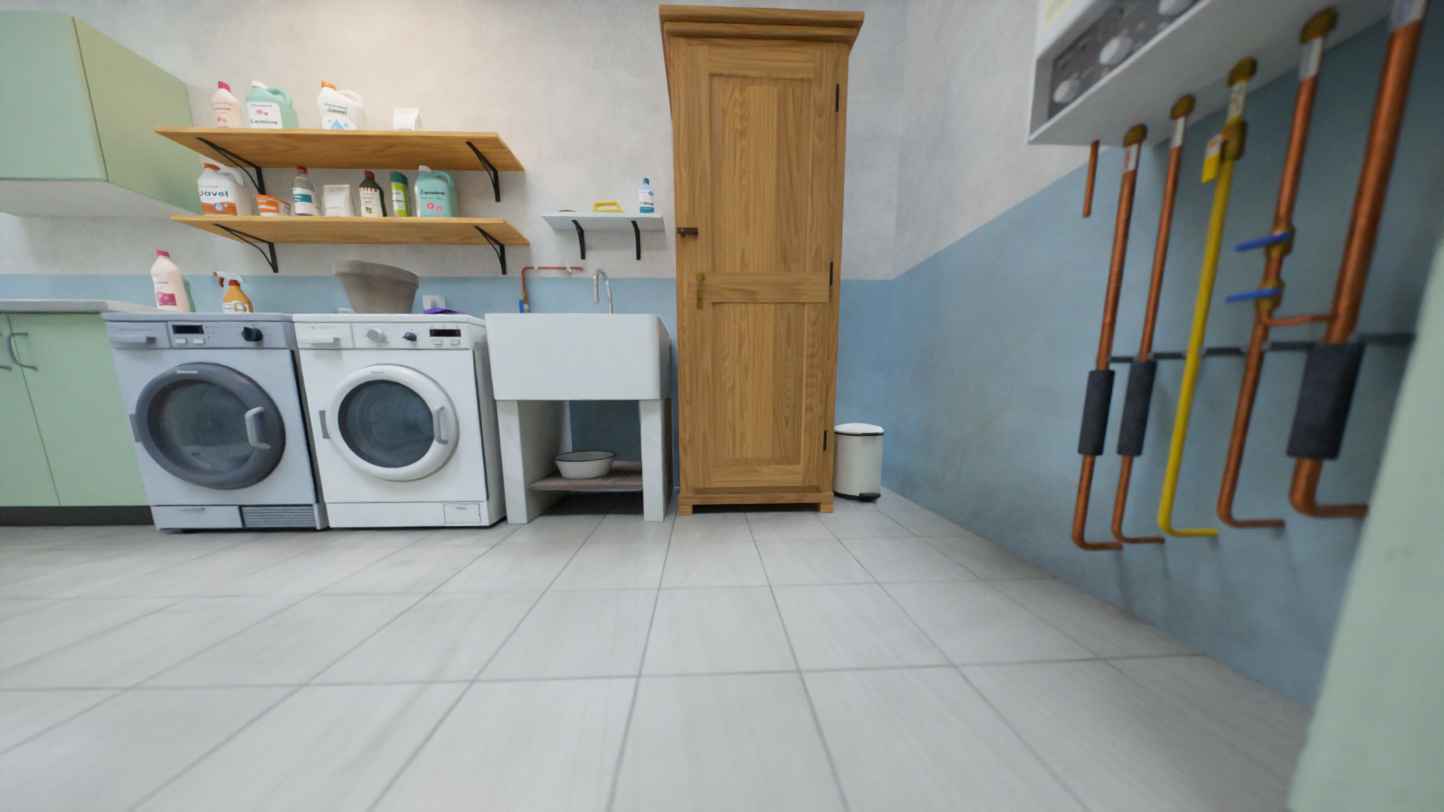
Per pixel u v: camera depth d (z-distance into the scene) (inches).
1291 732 20.90
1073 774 18.89
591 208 69.93
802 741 20.96
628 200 69.95
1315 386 19.47
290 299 70.45
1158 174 30.21
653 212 67.40
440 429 48.86
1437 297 11.44
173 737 21.21
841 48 51.31
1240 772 18.76
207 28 63.61
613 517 59.60
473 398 51.17
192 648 28.78
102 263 68.41
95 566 42.48
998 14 46.28
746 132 51.76
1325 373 19.17
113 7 62.67
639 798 18.04
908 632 30.49
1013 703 23.34
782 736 21.28
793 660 27.40
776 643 29.30
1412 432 11.89
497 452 56.35
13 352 48.54
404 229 63.31
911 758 19.89
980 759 19.77
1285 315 23.56
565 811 17.48
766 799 17.94
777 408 57.62
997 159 46.92
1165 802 17.47
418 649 28.78
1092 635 29.78
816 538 50.55
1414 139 19.00
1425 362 11.65
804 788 18.43
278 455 50.61
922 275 63.44
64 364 50.28
